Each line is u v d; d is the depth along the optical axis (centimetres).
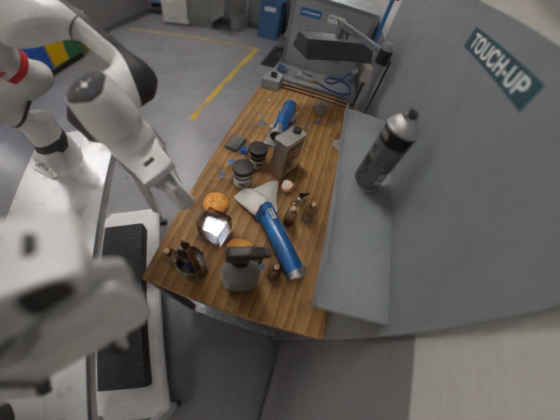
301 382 69.0
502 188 21.5
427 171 38.8
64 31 30.3
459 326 21.6
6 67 40.2
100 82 27.6
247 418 110.3
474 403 16.5
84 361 46.2
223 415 109.4
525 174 18.7
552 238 14.5
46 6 26.1
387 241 44.5
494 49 25.7
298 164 97.4
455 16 37.6
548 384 11.3
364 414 32.2
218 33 374.8
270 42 377.4
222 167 90.5
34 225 12.0
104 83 27.9
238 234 76.4
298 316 65.1
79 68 269.1
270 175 91.9
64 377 43.0
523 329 15.2
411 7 67.2
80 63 276.8
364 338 41.5
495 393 15.1
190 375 118.5
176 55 310.4
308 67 147.0
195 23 379.5
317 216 84.8
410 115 35.8
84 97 26.6
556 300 12.6
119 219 141.1
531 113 18.9
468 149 28.8
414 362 27.4
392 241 44.5
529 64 19.4
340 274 39.5
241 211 81.2
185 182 190.7
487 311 18.8
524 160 19.1
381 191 51.5
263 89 125.4
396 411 26.0
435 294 27.5
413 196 41.5
